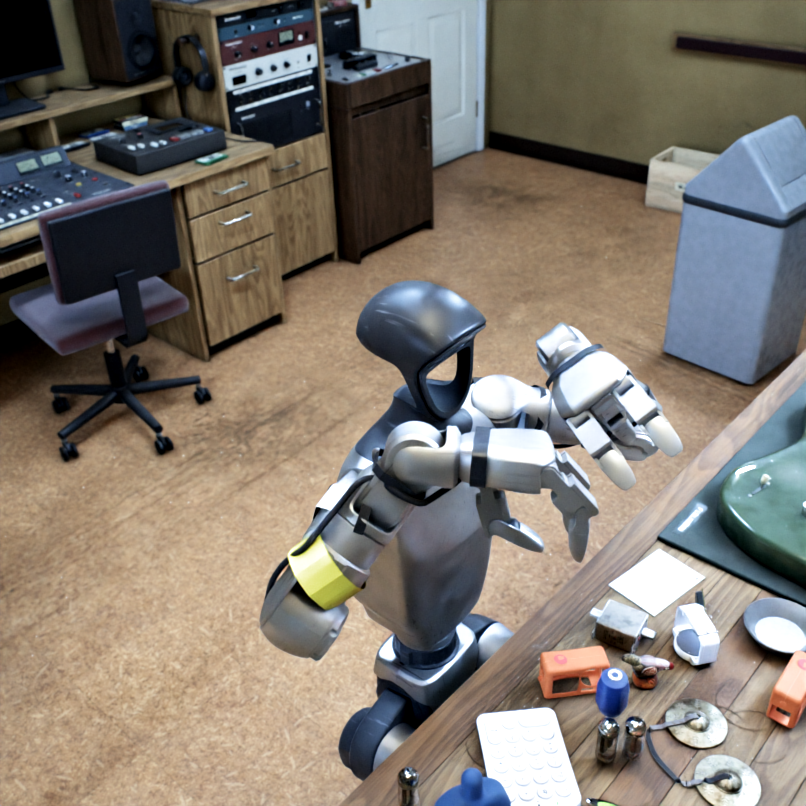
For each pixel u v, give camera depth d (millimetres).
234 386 3372
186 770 2029
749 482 1292
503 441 824
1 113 3166
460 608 1211
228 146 3353
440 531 1082
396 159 4172
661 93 4697
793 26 4141
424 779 975
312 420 3168
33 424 3206
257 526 2710
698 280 3212
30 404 3316
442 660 1274
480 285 4003
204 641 2342
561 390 1000
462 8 5011
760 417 1515
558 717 1035
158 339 3692
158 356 3577
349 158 3960
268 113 3673
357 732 1263
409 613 1139
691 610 1091
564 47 4954
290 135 3795
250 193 3375
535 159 5370
